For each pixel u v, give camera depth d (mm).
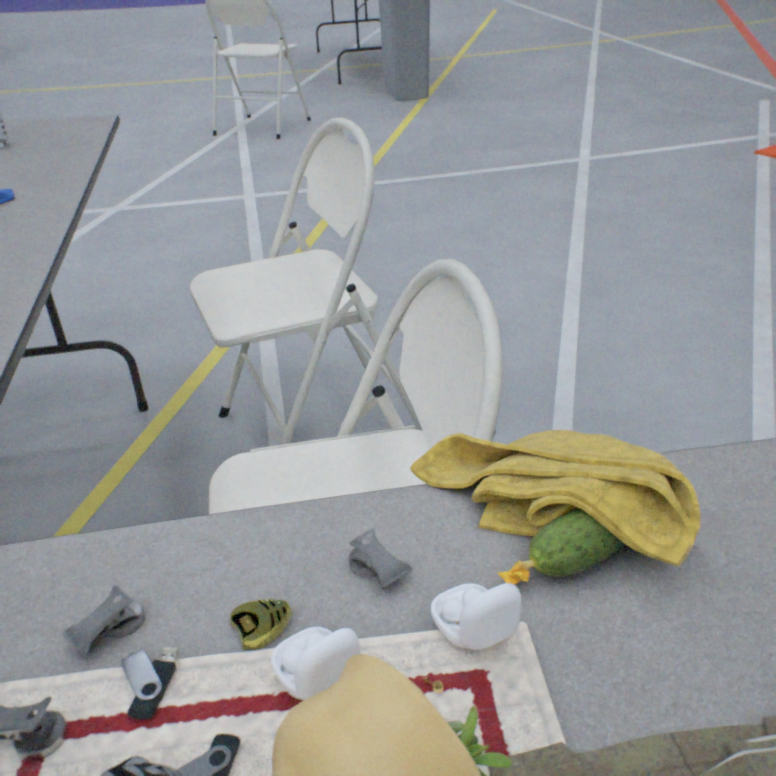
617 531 630
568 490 643
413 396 1160
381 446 1314
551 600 629
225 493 1242
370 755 392
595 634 599
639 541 624
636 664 575
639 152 4136
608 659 580
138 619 626
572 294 2772
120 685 579
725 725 534
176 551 699
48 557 703
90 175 1700
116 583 671
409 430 1345
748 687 557
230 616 621
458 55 6783
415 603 633
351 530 709
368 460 1285
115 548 707
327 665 521
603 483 652
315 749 401
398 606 631
